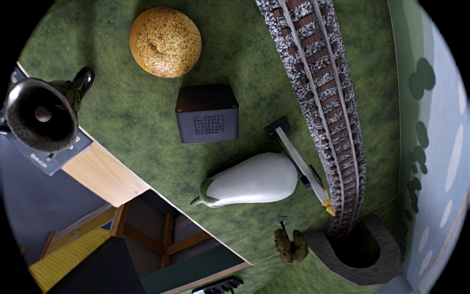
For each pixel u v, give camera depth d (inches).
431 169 12.46
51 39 7.72
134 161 12.23
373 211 20.32
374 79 11.46
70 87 6.52
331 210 7.38
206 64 9.69
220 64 9.79
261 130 12.36
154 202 61.05
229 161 13.38
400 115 13.26
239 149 12.94
